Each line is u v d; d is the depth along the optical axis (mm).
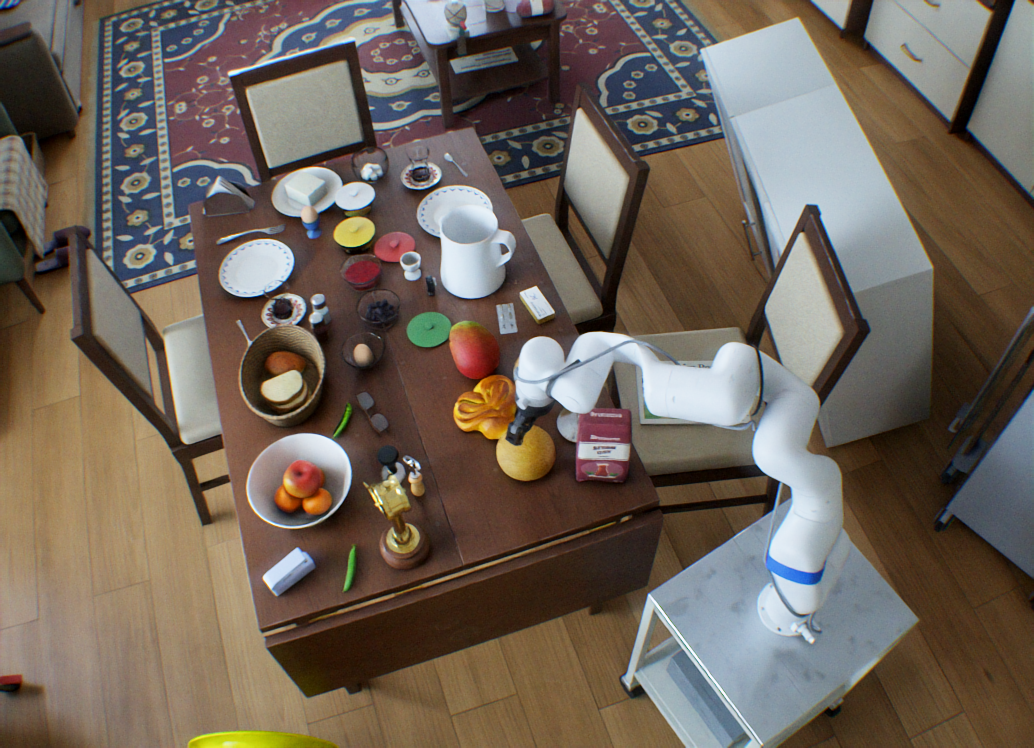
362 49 4132
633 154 2160
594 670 2360
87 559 2617
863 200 2236
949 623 2362
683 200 3407
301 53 2506
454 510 1816
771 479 2314
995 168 3475
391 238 2271
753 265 3192
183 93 4021
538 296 2115
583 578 1925
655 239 3288
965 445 2520
